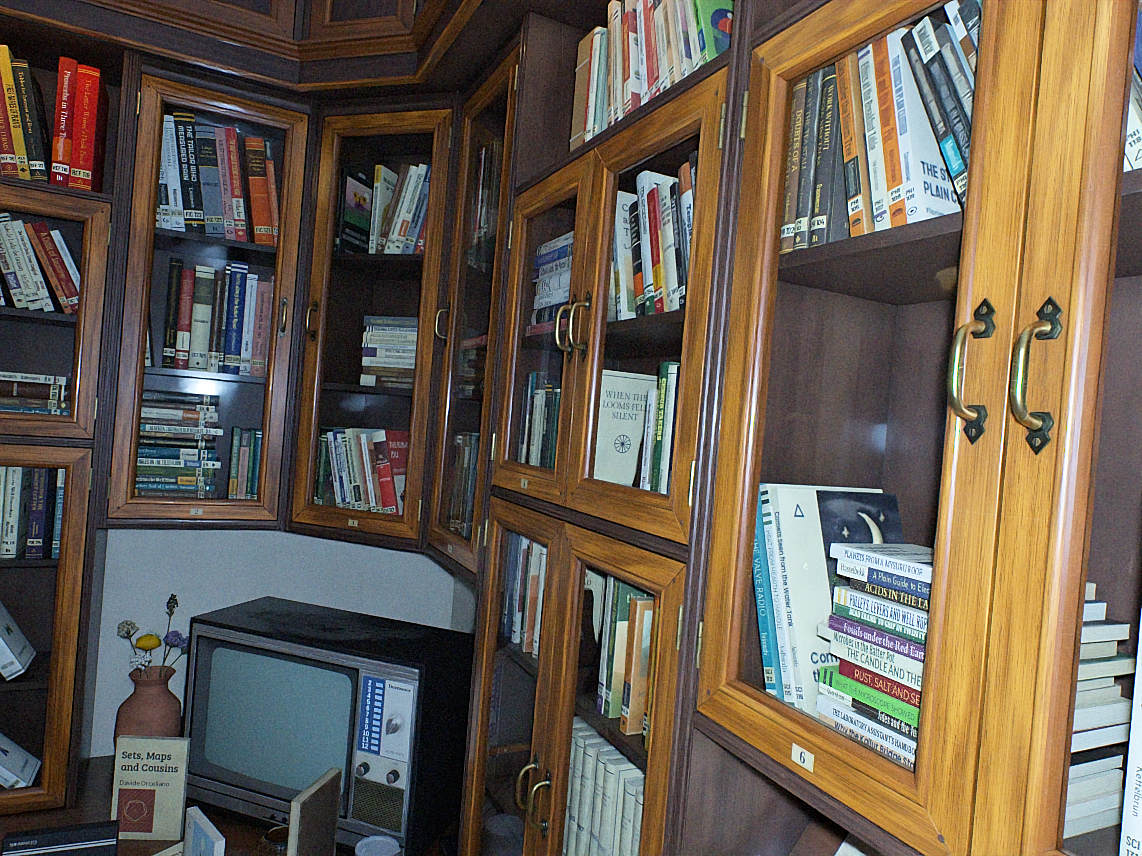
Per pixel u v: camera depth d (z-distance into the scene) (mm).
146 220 1722
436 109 1774
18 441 1633
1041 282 498
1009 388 515
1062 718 471
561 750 1073
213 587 2061
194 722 1719
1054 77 500
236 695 1692
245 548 2093
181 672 2035
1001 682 503
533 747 1147
